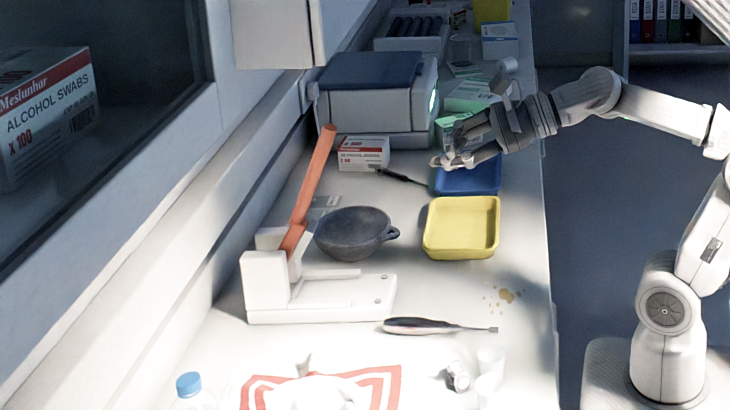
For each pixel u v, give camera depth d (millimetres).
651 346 1063
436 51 2559
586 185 3643
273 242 1358
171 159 531
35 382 875
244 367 1219
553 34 5175
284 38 1182
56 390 863
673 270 1054
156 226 1193
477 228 1603
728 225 998
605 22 5165
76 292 415
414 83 1966
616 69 5010
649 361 1061
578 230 3265
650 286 1038
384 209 1686
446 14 2868
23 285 371
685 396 1066
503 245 1547
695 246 1018
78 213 419
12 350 363
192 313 1285
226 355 1247
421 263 1489
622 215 3379
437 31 2701
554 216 3376
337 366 1214
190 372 998
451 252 1484
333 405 1137
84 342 939
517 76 2482
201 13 598
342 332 1299
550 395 1158
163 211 1230
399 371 1207
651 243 3166
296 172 1857
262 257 1286
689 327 1036
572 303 2795
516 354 1244
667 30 4876
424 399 1152
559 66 5223
